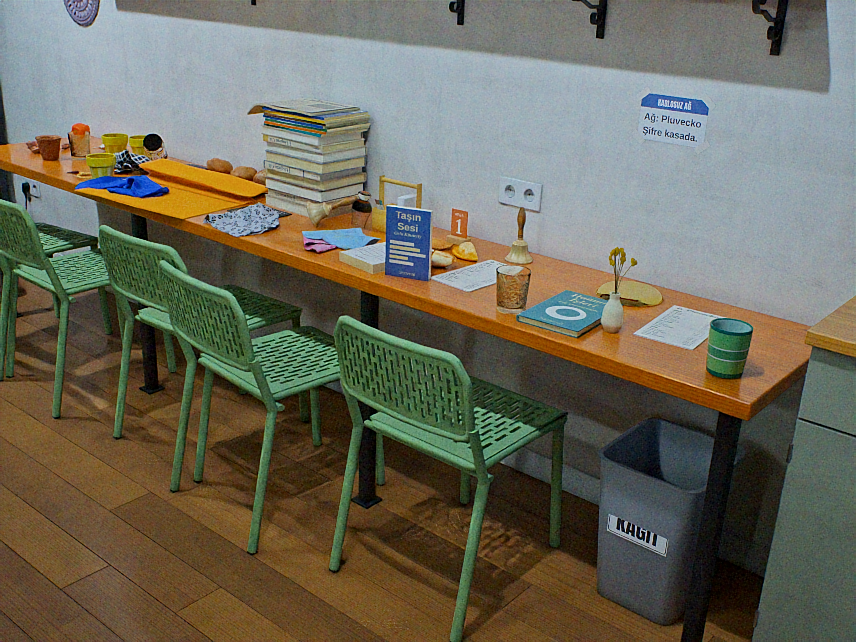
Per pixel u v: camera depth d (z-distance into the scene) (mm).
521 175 2805
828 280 2294
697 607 2177
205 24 3572
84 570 2526
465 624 2381
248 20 3409
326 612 2403
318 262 2673
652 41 2429
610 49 2511
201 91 3693
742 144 2345
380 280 2546
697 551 2137
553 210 2763
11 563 2542
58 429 3249
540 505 2914
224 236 2925
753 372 2062
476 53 2796
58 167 3666
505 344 3016
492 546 2701
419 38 2921
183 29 3666
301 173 3088
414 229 2515
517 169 2808
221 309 2414
